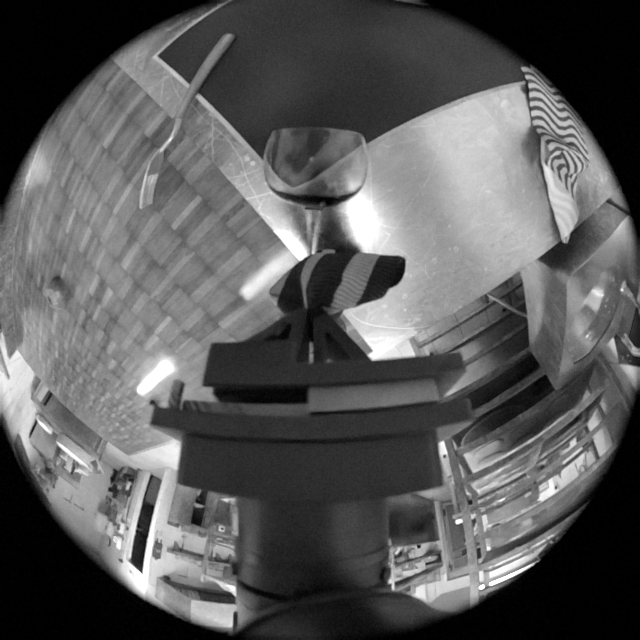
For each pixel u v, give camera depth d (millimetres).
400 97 158
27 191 160
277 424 68
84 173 180
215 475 61
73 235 225
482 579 1789
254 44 125
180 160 194
